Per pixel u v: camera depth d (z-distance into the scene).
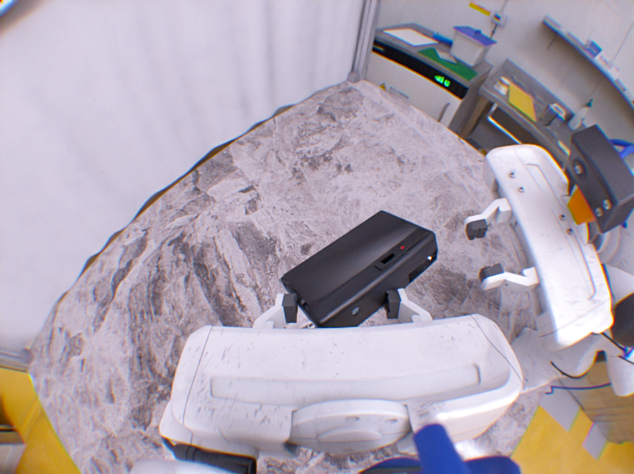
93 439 0.311
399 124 0.814
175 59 0.398
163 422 0.097
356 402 0.091
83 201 0.417
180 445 0.086
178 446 0.085
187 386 0.108
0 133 0.137
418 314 0.164
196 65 0.452
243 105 0.653
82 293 0.477
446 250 0.618
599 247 0.138
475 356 0.117
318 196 0.654
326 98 0.844
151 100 0.419
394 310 0.184
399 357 0.125
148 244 0.559
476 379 0.106
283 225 0.611
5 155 0.169
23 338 0.340
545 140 0.773
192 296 0.519
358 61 0.845
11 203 0.226
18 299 0.304
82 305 0.464
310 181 0.672
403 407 0.096
